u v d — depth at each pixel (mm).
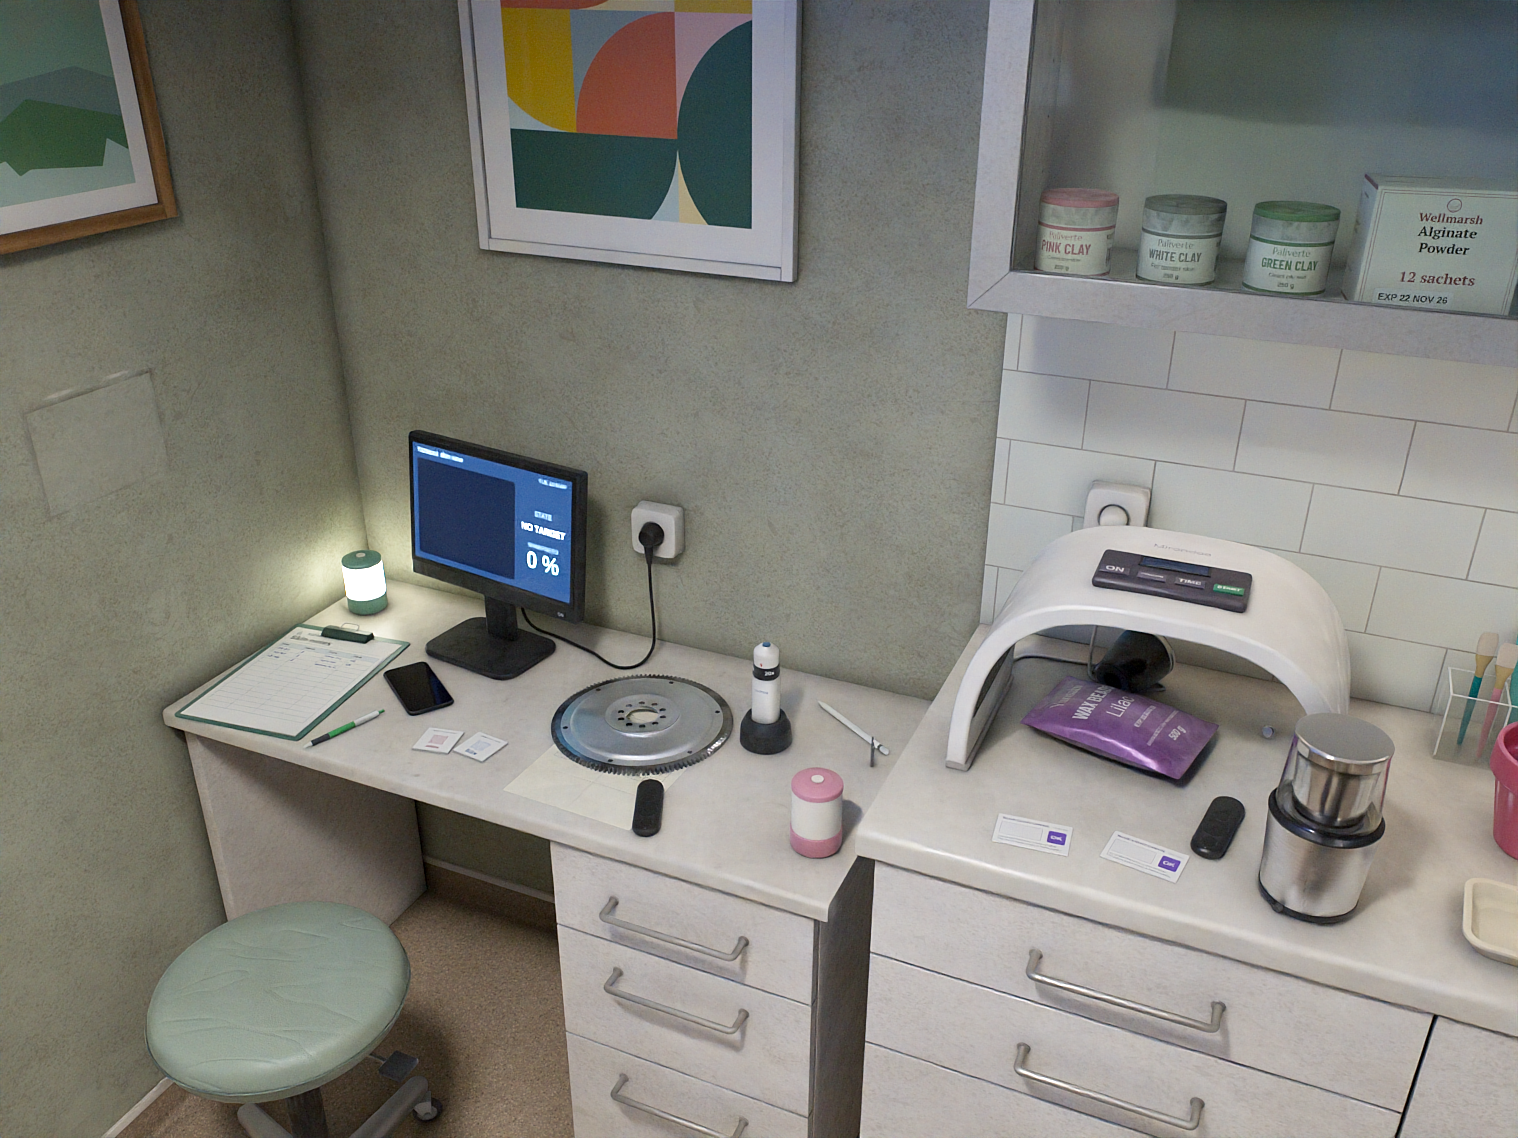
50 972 1915
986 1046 1548
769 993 1723
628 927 1720
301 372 2170
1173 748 1566
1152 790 1555
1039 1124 1564
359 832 2484
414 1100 2139
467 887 2698
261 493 2136
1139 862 1429
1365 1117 1370
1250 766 1602
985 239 1388
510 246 1993
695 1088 1864
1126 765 1603
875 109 1702
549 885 2595
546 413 2122
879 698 2047
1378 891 1389
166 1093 2179
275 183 2041
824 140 1747
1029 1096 1554
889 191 1739
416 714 1991
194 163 1890
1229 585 1444
